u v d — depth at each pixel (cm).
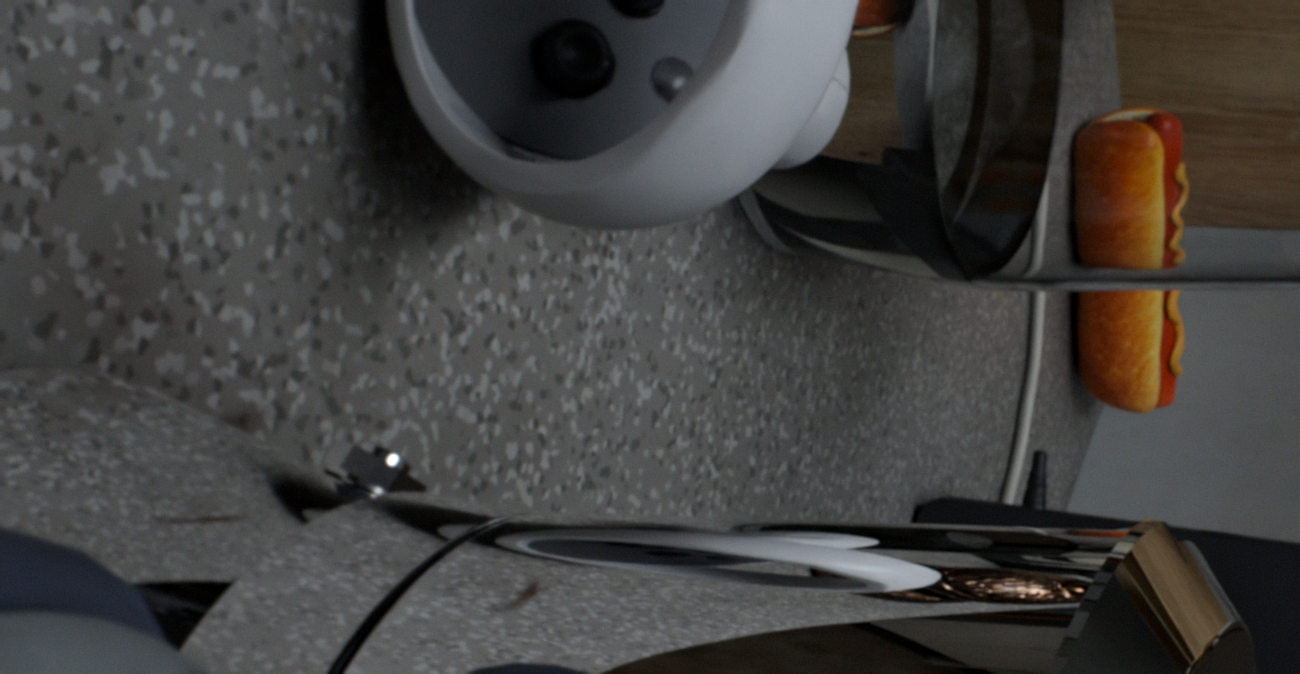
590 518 18.0
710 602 15.5
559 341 34.3
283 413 26.5
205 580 17.3
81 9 21.6
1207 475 82.8
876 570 15.7
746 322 42.9
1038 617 14.5
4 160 20.8
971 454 64.4
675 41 28.1
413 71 26.0
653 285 37.8
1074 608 14.5
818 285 47.2
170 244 23.7
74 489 18.0
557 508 35.1
